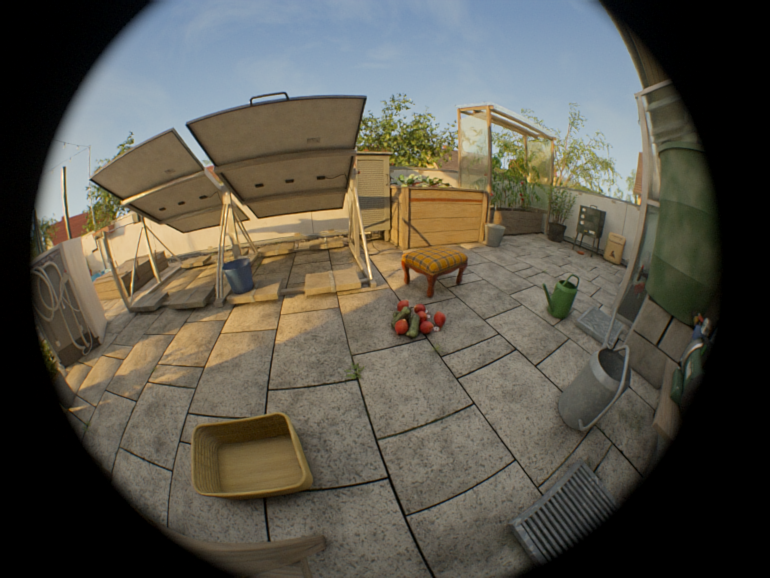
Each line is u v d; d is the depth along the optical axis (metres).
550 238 2.789
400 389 0.725
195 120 0.690
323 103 0.948
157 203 1.223
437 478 0.369
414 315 1.056
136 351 0.629
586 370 0.404
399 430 0.553
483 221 2.507
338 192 2.048
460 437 0.496
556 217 2.654
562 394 0.503
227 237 2.507
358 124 1.185
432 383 0.740
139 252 1.976
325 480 0.371
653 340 0.320
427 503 0.292
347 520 0.246
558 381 0.591
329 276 1.542
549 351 0.771
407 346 0.961
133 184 0.817
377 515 0.266
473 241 2.654
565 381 0.575
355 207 1.887
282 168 1.503
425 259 1.339
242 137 1.014
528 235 3.064
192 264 1.917
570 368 0.628
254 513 0.202
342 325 1.128
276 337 1.008
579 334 0.811
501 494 0.258
